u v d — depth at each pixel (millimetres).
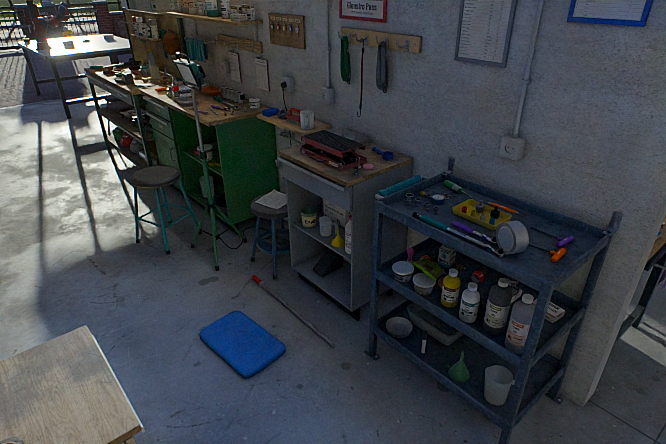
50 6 11159
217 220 3542
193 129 3580
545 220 1787
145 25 4197
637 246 1610
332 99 2598
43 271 2957
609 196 1627
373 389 2102
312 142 2256
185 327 2480
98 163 4622
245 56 3202
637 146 1507
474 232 1682
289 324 2494
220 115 2987
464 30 1839
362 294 2437
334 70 2533
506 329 1733
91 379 1083
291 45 2733
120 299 2697
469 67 1886
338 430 1917
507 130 1848
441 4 1890
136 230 3210
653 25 1369
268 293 2735
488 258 1513
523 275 1429
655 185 1504
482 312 1820
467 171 2066
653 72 1407
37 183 4195
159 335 2427
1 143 5192
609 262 1705
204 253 3129
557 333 1657
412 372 2189
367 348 2330
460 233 1663
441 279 1935
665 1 1329
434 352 2074
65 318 2553
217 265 2940
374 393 2082
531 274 1408
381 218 1896
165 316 2560
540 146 1763
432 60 2015
